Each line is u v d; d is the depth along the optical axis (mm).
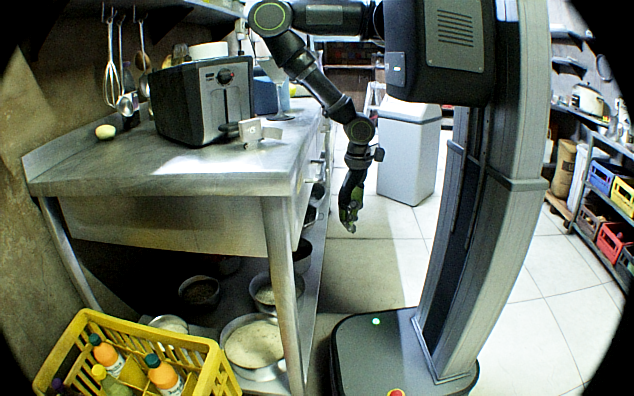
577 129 1865
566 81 1947
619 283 1011
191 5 911
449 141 623
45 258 567
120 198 518
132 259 1004
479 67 370
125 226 548
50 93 544
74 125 673
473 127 521
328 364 1027
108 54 613
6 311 383
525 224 447
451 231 648
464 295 578
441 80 386
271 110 825
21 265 470
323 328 1196
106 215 543
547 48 316
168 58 1013
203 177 434
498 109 426
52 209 562
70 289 657
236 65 516
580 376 657
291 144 533
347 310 1283
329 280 1473
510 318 1088
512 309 1134
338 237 1815
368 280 1455
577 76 1734
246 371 741
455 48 358
